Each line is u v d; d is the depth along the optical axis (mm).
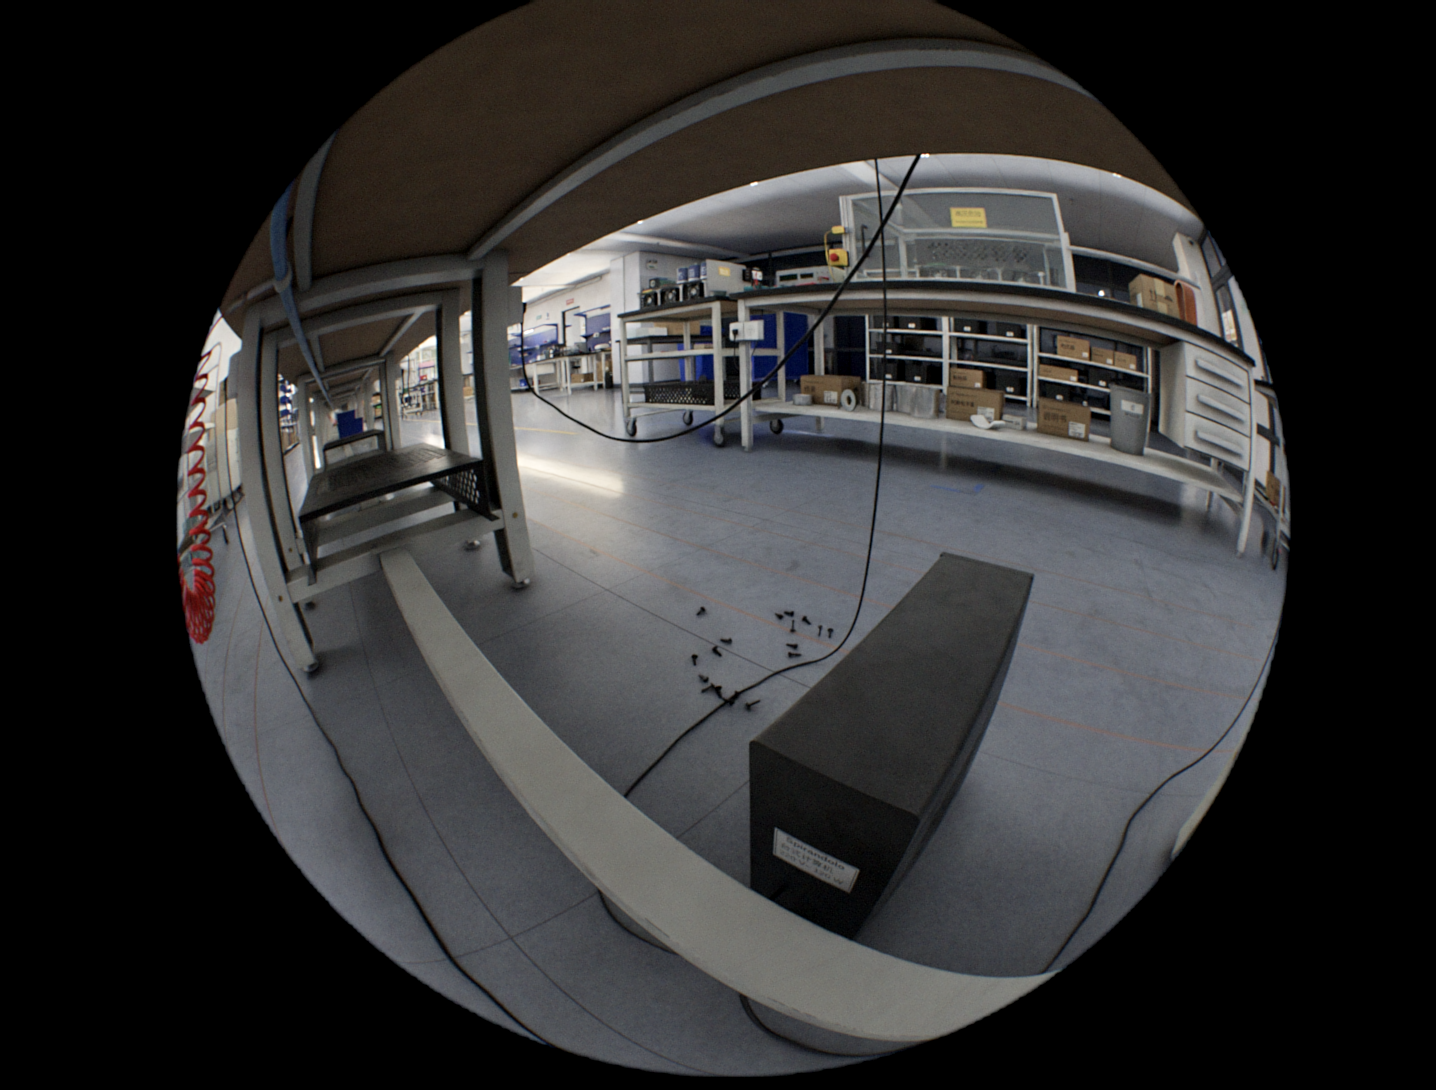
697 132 395
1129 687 537
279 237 162
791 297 1974
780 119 362
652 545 1251
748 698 672
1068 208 3288
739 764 545
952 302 1843
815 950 162
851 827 196
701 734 600
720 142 428
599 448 2654
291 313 422
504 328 832
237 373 366
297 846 197
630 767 537
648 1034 168
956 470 1961
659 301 2585
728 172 533
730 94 282
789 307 2422
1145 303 985
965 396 1885
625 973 250
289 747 392
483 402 927
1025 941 207
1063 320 1685
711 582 1040
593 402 5968
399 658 715
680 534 1321
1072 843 315
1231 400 756
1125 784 358
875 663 281
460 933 242
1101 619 750
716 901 201
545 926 291
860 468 1999
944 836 395
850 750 212
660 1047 147
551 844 404
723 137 413
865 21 146
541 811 259
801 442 2593
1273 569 626
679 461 2215
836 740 220
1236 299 1117
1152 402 5666
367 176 249
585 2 103
